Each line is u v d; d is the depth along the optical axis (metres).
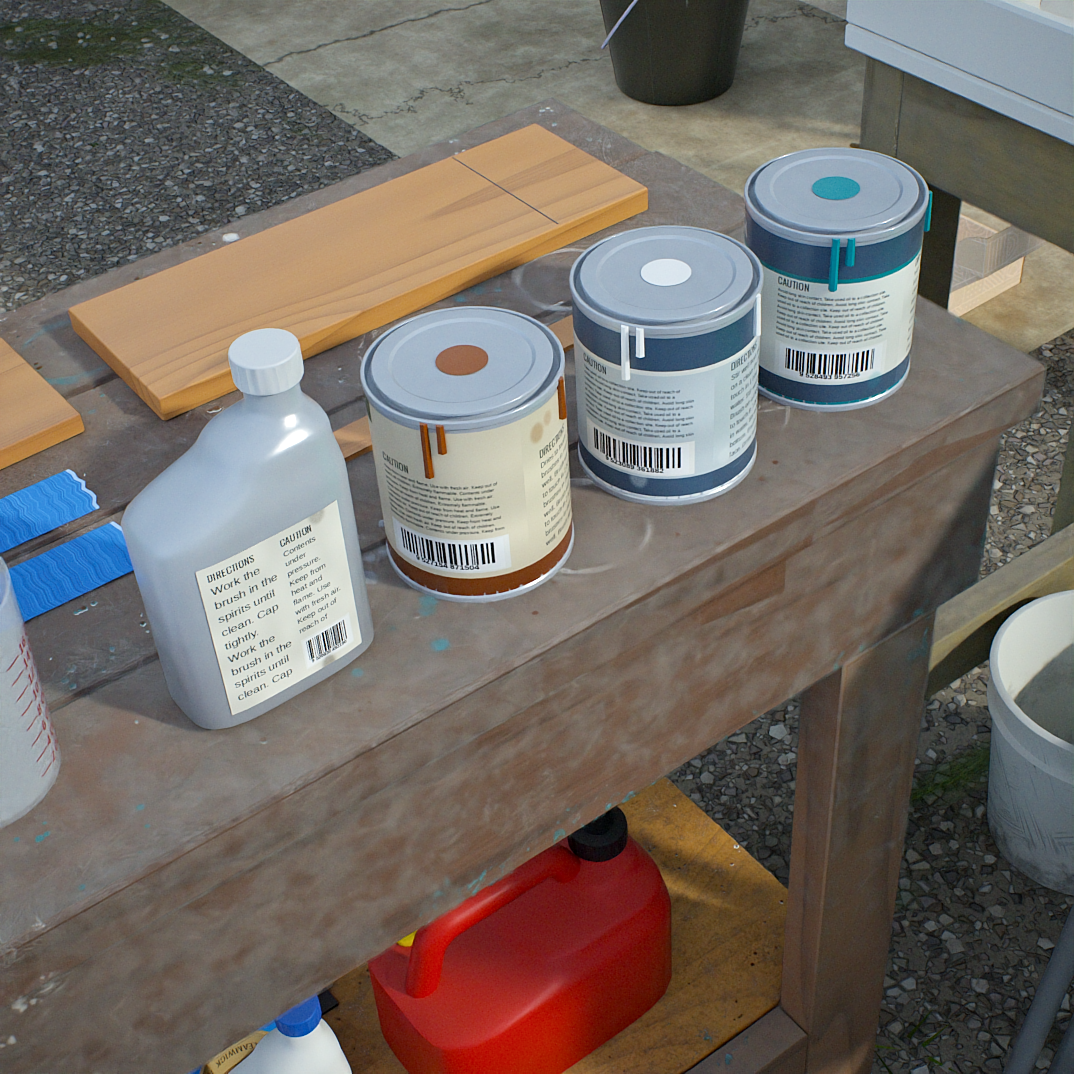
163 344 1.090
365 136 3.111
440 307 1.140
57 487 1.009
